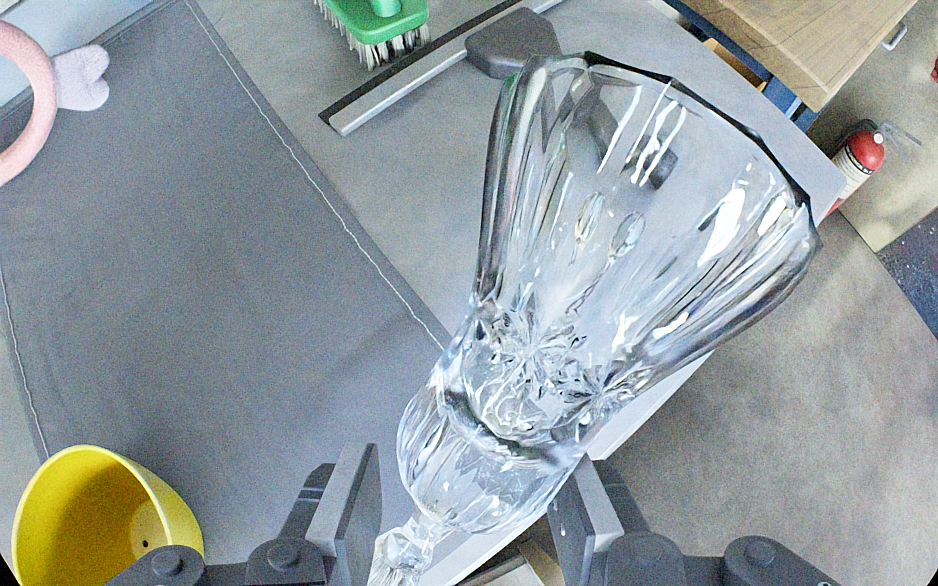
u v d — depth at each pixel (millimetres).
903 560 952
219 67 359
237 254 293
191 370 263
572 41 378
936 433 1099
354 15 326
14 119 344
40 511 170
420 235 303
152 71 361
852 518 1014
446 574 228
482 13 370
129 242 294
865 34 466
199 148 326
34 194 309
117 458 175
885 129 983
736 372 1183
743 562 61
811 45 437
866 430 1113
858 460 1079
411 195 314
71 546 182
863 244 1356
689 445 1109
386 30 324
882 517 1008
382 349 273
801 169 338
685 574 67
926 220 1419
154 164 320
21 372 252
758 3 459
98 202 307
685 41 388
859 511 1020
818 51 434
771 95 506
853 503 1031
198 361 265
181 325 273
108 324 270
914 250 1360
